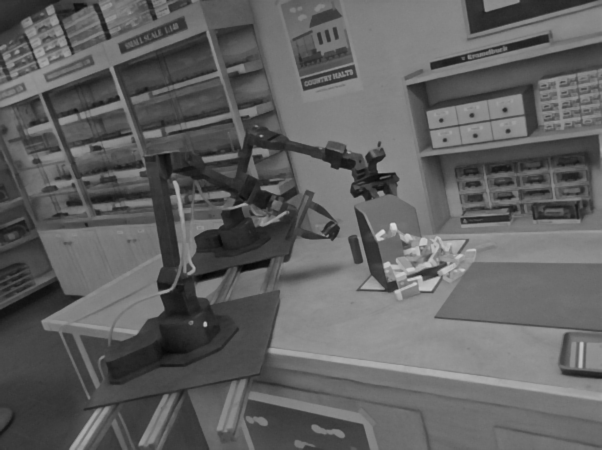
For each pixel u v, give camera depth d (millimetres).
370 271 1388
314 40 2943
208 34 2801
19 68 4027
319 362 1077
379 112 2893
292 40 3020
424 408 1018
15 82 3976
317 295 1367
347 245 1664
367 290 1311
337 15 2813
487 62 2256
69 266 4608
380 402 1078
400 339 1063
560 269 1156
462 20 2482
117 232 3998
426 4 2544
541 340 940
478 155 2671
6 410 3129
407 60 2698
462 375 905
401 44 2684
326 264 1557
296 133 3255
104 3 3228
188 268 1750
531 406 841
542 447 895
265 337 1145
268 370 1243
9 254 5279
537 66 2372
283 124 3284
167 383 1069
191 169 1201
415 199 2975
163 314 1207
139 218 3776
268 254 1670
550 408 824
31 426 2930
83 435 984
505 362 908
